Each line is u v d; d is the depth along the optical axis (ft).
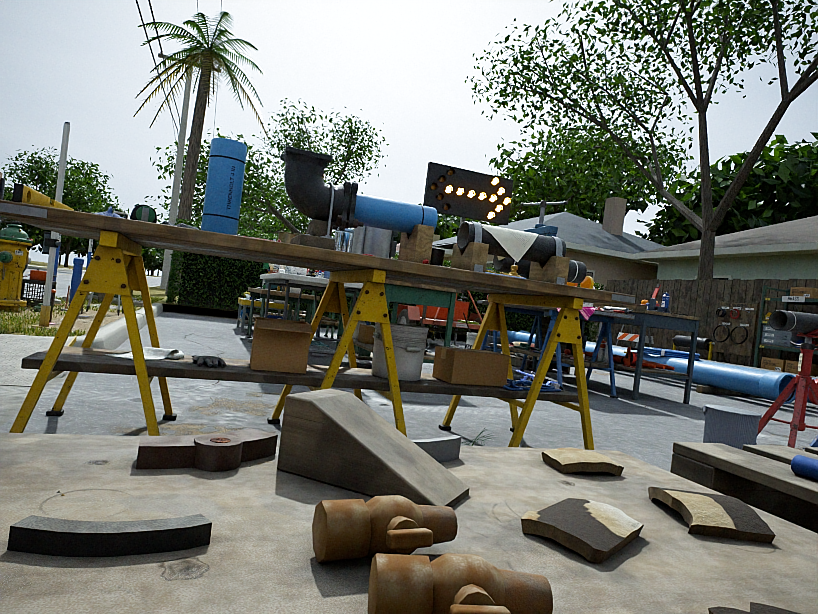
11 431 5.752
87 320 16.806
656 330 38.288
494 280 7.392
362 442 1.933
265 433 2.267
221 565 1.327
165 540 1.357
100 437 2.218
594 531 1.690
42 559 1.263
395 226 7.378
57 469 1.821
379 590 1.081
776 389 19.956
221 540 1.455
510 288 7.681
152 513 1.570
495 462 2.552
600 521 1.769
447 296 14.991
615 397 17.366
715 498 2.119
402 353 7.982
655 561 1.660
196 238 6.097
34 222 5.999
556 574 1.492
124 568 1.264
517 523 1.827
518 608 1.133
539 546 1.663
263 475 1.995
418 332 8.056
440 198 29.317
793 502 3.335
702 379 22.991
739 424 9.899
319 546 1.385
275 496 1.807
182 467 1.972
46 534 1.283
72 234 7.440
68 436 2.183
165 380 8.200
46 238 13.693
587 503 1.925
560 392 8.846
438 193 29.176
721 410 10.038
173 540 1.367
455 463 2.454
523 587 1.154
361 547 1.375
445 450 2.455
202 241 6.120
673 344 34.941
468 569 1.132
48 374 5.840
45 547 1.283
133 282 8.083
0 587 1.139
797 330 11.133
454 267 7.975
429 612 1.085
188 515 1.584
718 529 1.921
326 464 1.981
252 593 1.222
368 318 6.995
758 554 1.820
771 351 30.565
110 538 1.306
